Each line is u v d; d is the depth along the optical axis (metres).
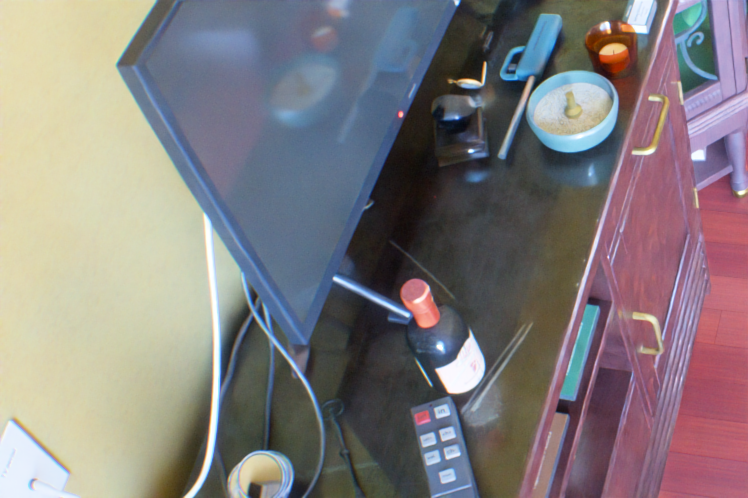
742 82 2.087
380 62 1.311
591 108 1.434
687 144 1.891
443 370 1.183
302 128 1.151
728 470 2.008
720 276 2.258
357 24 1.243
